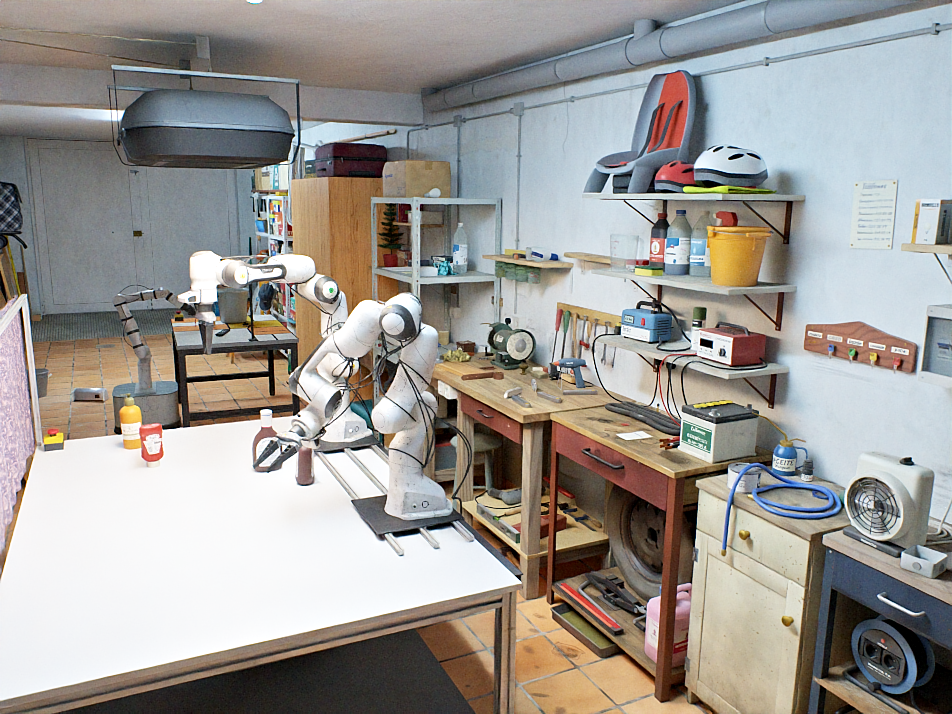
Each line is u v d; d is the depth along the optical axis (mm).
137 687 1742
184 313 10982
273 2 2935
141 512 2574
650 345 3134
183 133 3325
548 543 3421
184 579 2129
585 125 3753
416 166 4608
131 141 3495
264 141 3487
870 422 2485
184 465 3026
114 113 7030
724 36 2744
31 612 1953
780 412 2813
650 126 3098
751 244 2599
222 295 6334
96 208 10491
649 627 2873
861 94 2421
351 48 3828
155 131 3315
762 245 2623
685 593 2914
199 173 10984
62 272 10453
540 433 3352
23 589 2065
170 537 2389
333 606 1998
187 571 2175
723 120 2948
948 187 2201
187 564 2216
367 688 2475
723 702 2597
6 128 8804
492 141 4611
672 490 2636
